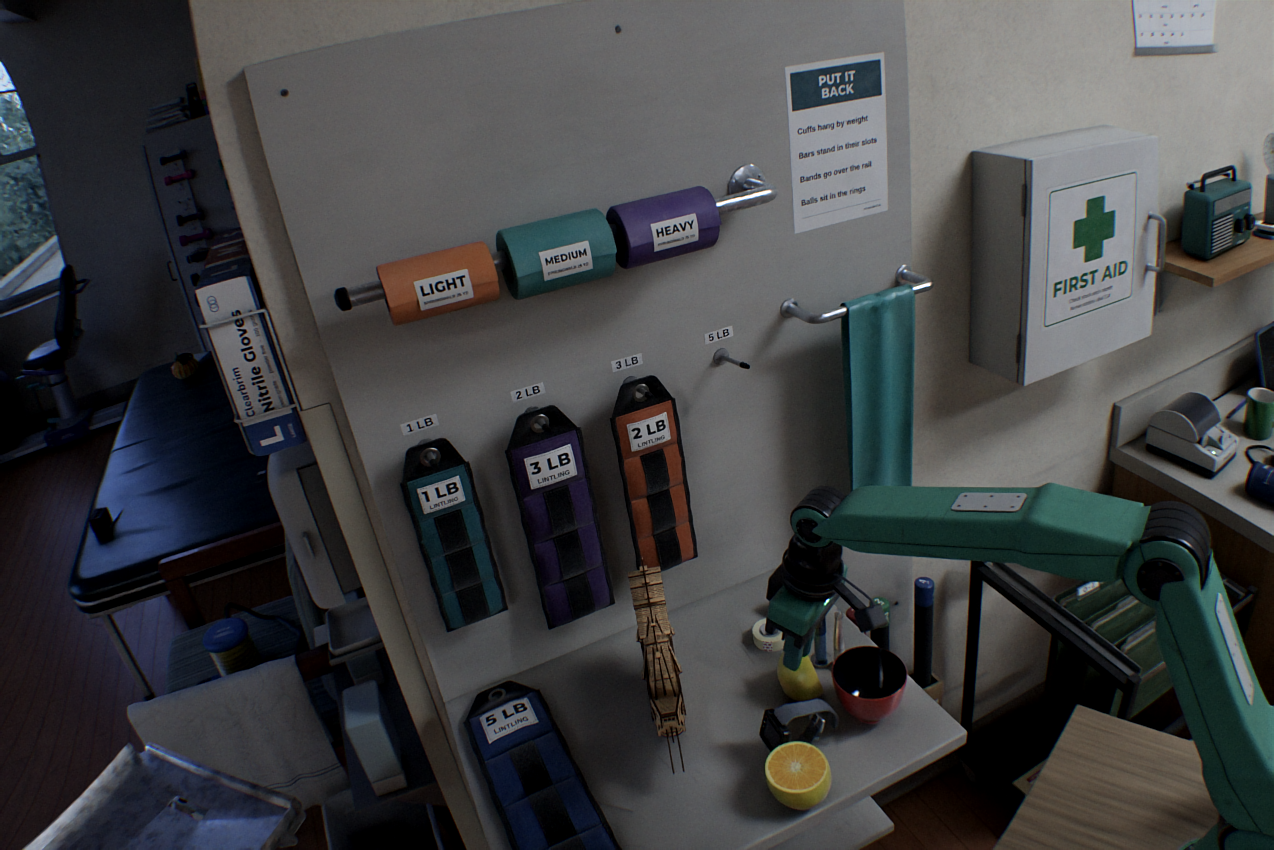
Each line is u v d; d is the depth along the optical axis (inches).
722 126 44.17
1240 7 58.60
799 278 49.57
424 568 46.45
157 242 196.31
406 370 42.05
